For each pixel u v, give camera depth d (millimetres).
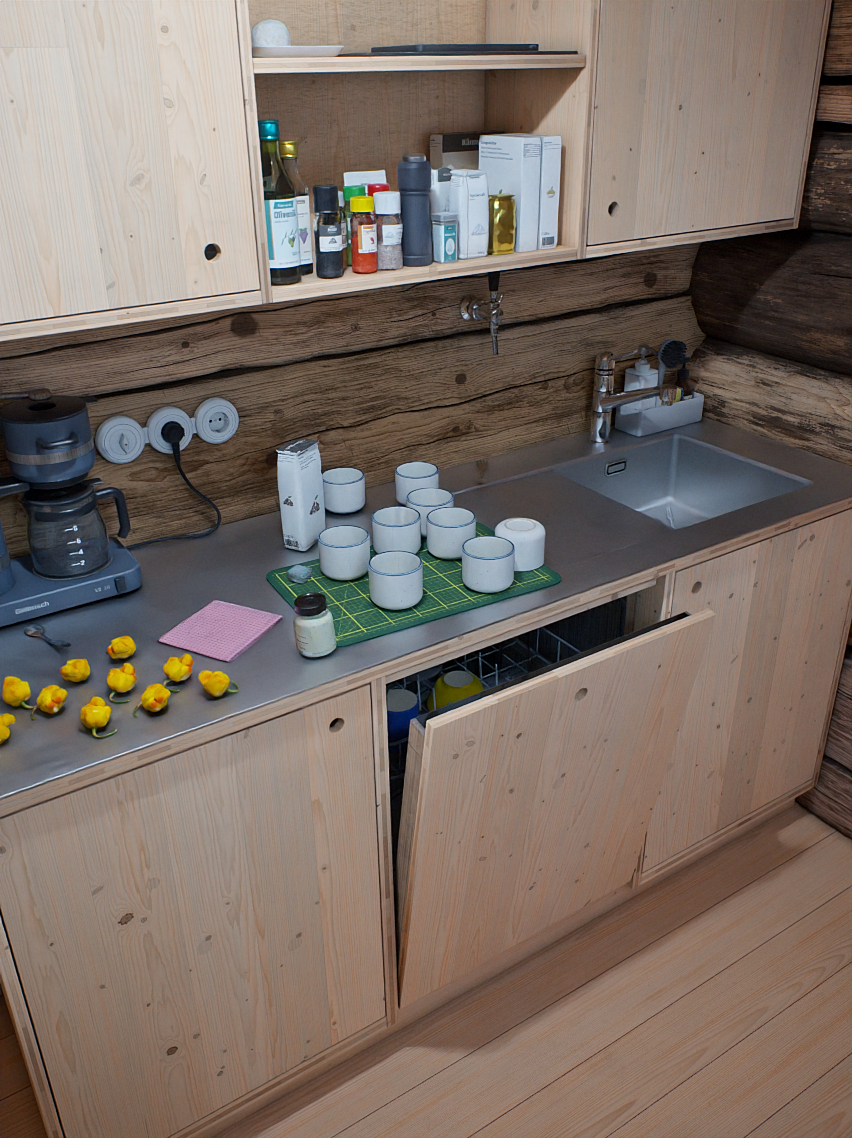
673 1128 1754
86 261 1326
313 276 1576
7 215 1253
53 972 1365
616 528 1897
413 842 1582
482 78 1868
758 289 2240
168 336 1736
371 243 1562
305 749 1465
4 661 1491
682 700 1800
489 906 1815
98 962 1402
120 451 1742
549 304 2176
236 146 1377
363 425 2027
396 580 1566
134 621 1594
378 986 1773
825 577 2087
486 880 1754
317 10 1654
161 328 1724
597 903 2170
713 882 2281
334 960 1680
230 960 1544
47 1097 1444
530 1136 1746
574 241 1778
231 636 1534
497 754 1549
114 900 1376
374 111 1775
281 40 1501
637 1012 1971
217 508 1878
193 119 1333
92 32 1228
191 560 1792
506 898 1836
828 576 2092
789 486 2125
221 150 1368
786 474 2126
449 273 1647
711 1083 1830
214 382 1820
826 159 2026
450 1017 1969
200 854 1430
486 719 1479
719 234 1957
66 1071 1445
